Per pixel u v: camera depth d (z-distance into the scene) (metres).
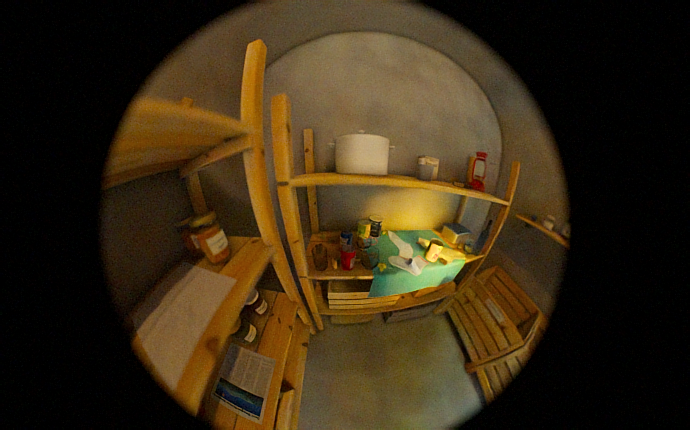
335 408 0.261
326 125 0.534
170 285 0.133
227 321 0.127
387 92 0.413
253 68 0.115
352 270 0.502
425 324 0.759
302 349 0.514
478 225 0.760
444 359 0.401
